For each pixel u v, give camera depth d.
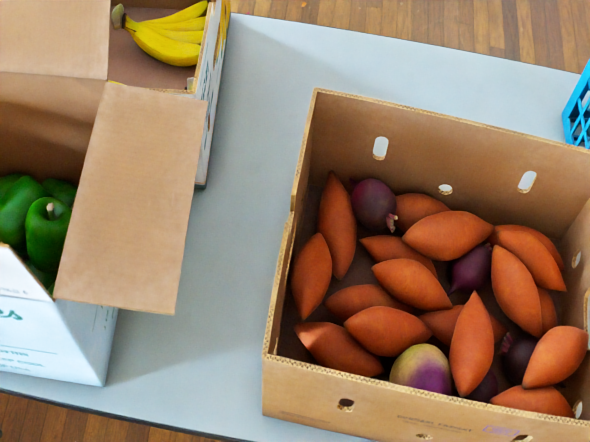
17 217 0.983
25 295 0.760
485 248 1.069
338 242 1.065
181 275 1.116
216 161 1.217
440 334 1.028
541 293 1.039
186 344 1.065
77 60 0.908
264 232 1.158
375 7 2.425
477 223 1.054
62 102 0.963
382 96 1.299
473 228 1.045
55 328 0.837
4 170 1.124
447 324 1.020
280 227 1.164
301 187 1.019
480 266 1.051
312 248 1.030
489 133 0.991
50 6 0.895
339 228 1.069
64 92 0.945
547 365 0.914
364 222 1.079
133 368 1.043
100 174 0.851
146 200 0.844
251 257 1.137
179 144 0.887
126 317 1.079
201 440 1.726
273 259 1.137
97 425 1.728
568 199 1.069
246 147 1.233
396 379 0.968
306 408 0.940
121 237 0.818
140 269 0.804
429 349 0.966
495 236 1.096
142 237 0.822
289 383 0.868
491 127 0.983
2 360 0.977
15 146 1.063
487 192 1.103
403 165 1.095
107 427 1.727
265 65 1.319
